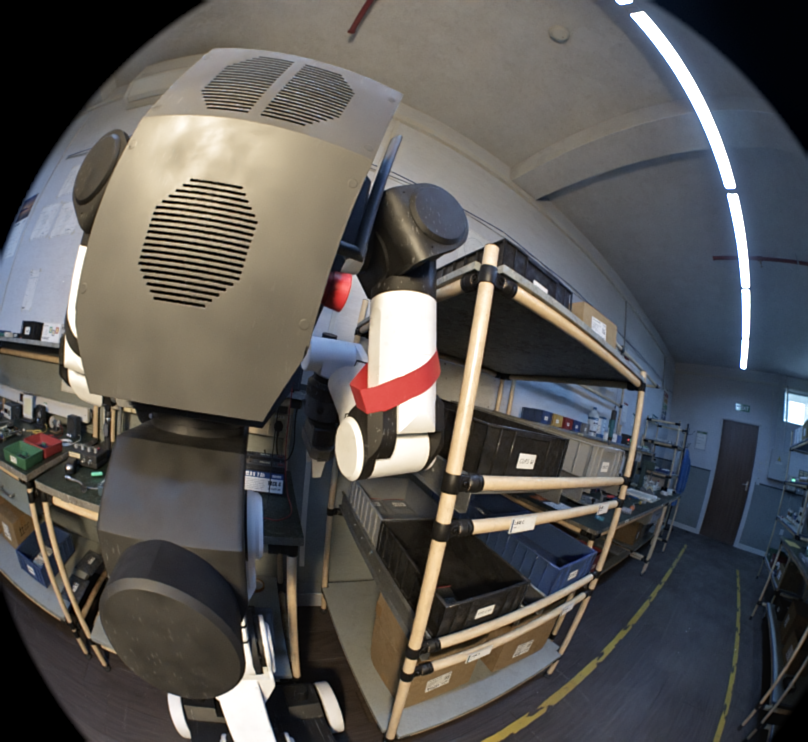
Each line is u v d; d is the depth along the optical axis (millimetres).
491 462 567
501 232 1587
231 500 178
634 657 1024
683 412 3924
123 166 50
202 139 81
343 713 699
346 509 1196
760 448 2422
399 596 688
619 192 1369
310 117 114
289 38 428
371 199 237
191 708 330
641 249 1874
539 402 1940
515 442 590
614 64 400
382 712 627
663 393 3711
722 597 1366
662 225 1440
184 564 122
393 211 272
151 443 154
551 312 559
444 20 431
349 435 347
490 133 1268
